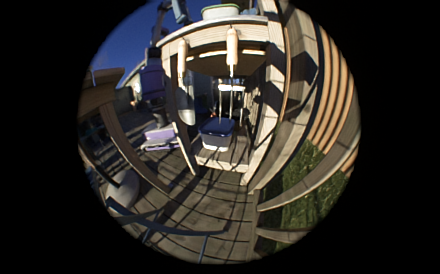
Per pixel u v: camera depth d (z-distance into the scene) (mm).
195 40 150
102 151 411
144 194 284
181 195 364
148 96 538
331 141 374
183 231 87
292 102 144
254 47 161
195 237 130
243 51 174
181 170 570
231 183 465
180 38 149
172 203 298
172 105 277
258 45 154
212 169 583
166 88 248
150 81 493
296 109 130
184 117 272
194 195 378
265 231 77
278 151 196
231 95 201
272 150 237
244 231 159
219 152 414
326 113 461
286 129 170
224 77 1014
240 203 325
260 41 120
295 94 129
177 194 365
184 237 117
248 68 349
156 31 283
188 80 6679
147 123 1477
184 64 173
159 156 664
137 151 664
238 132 594
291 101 148
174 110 285
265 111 210
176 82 259
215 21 101
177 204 301
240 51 176
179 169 573
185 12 130
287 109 168
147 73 446
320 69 57
